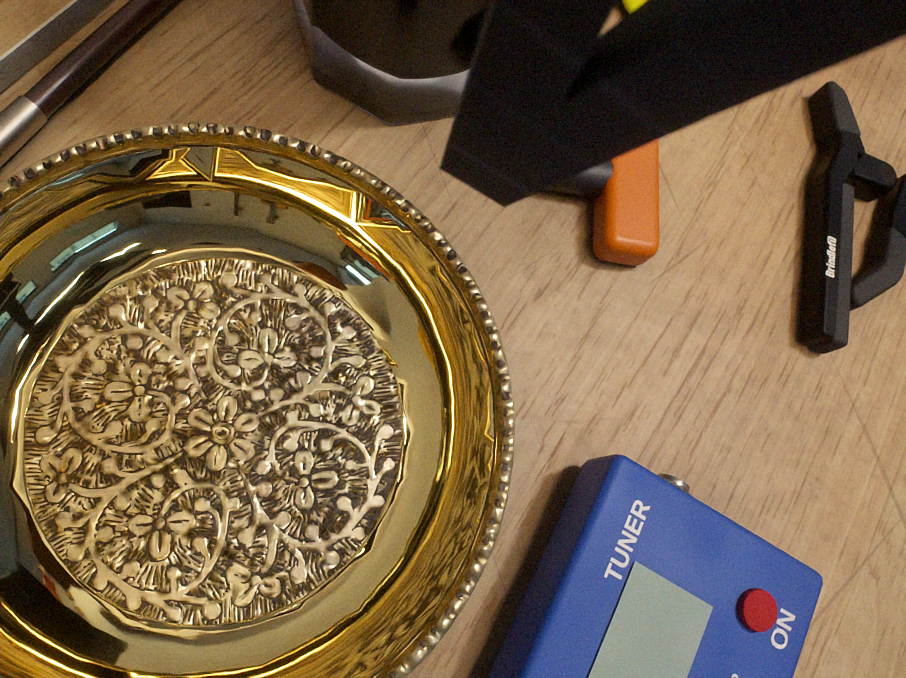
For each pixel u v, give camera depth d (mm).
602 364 202
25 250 159
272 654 156
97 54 183
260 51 204
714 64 55
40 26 179
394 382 185
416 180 204
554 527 185
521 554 181
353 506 174
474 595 176
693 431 203
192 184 173
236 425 173
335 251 185
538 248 208
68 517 159
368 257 184
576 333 203
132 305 175
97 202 165
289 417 176
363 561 170
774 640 163
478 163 73
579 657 151
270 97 201
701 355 211
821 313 212
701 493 198
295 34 208
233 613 161
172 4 202
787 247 230
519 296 202
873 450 216
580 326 204
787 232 231
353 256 185
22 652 137
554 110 63
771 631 163
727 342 214
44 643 142
